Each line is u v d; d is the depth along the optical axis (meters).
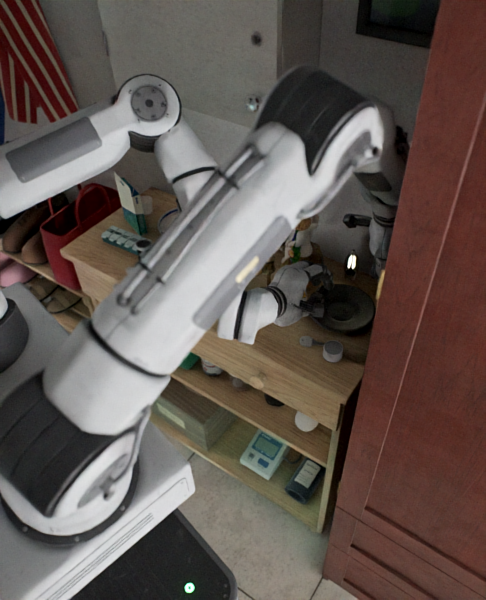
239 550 1.623
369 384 0.843
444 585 1.108
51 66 1.393
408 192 0.592
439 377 0.753
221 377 1.493
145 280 0.487
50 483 0.475
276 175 0.483
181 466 0.705
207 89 1.013
